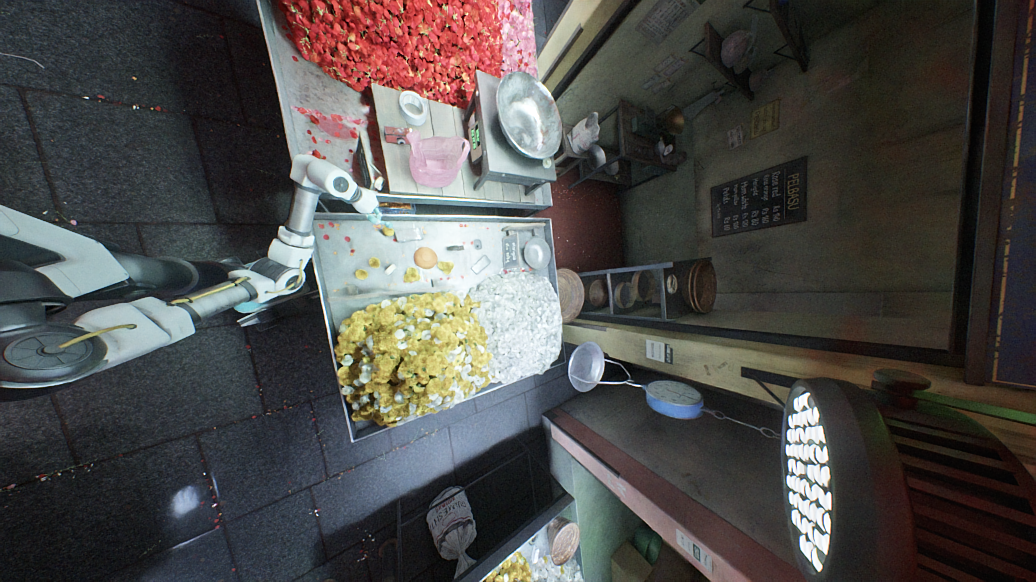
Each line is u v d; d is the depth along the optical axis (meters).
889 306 1.317
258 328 1.389
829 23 1.610
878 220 1.631
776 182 2.005
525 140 1.012
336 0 0.786
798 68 1.822
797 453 0.355
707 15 1.453
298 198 0.638
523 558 1.534
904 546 0.201
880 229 1.630
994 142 0.524
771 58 1.847
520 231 1.422
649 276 2.104
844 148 1.702
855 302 1.748
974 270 0.563
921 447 0.223
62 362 0.348
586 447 2.069
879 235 1.636
